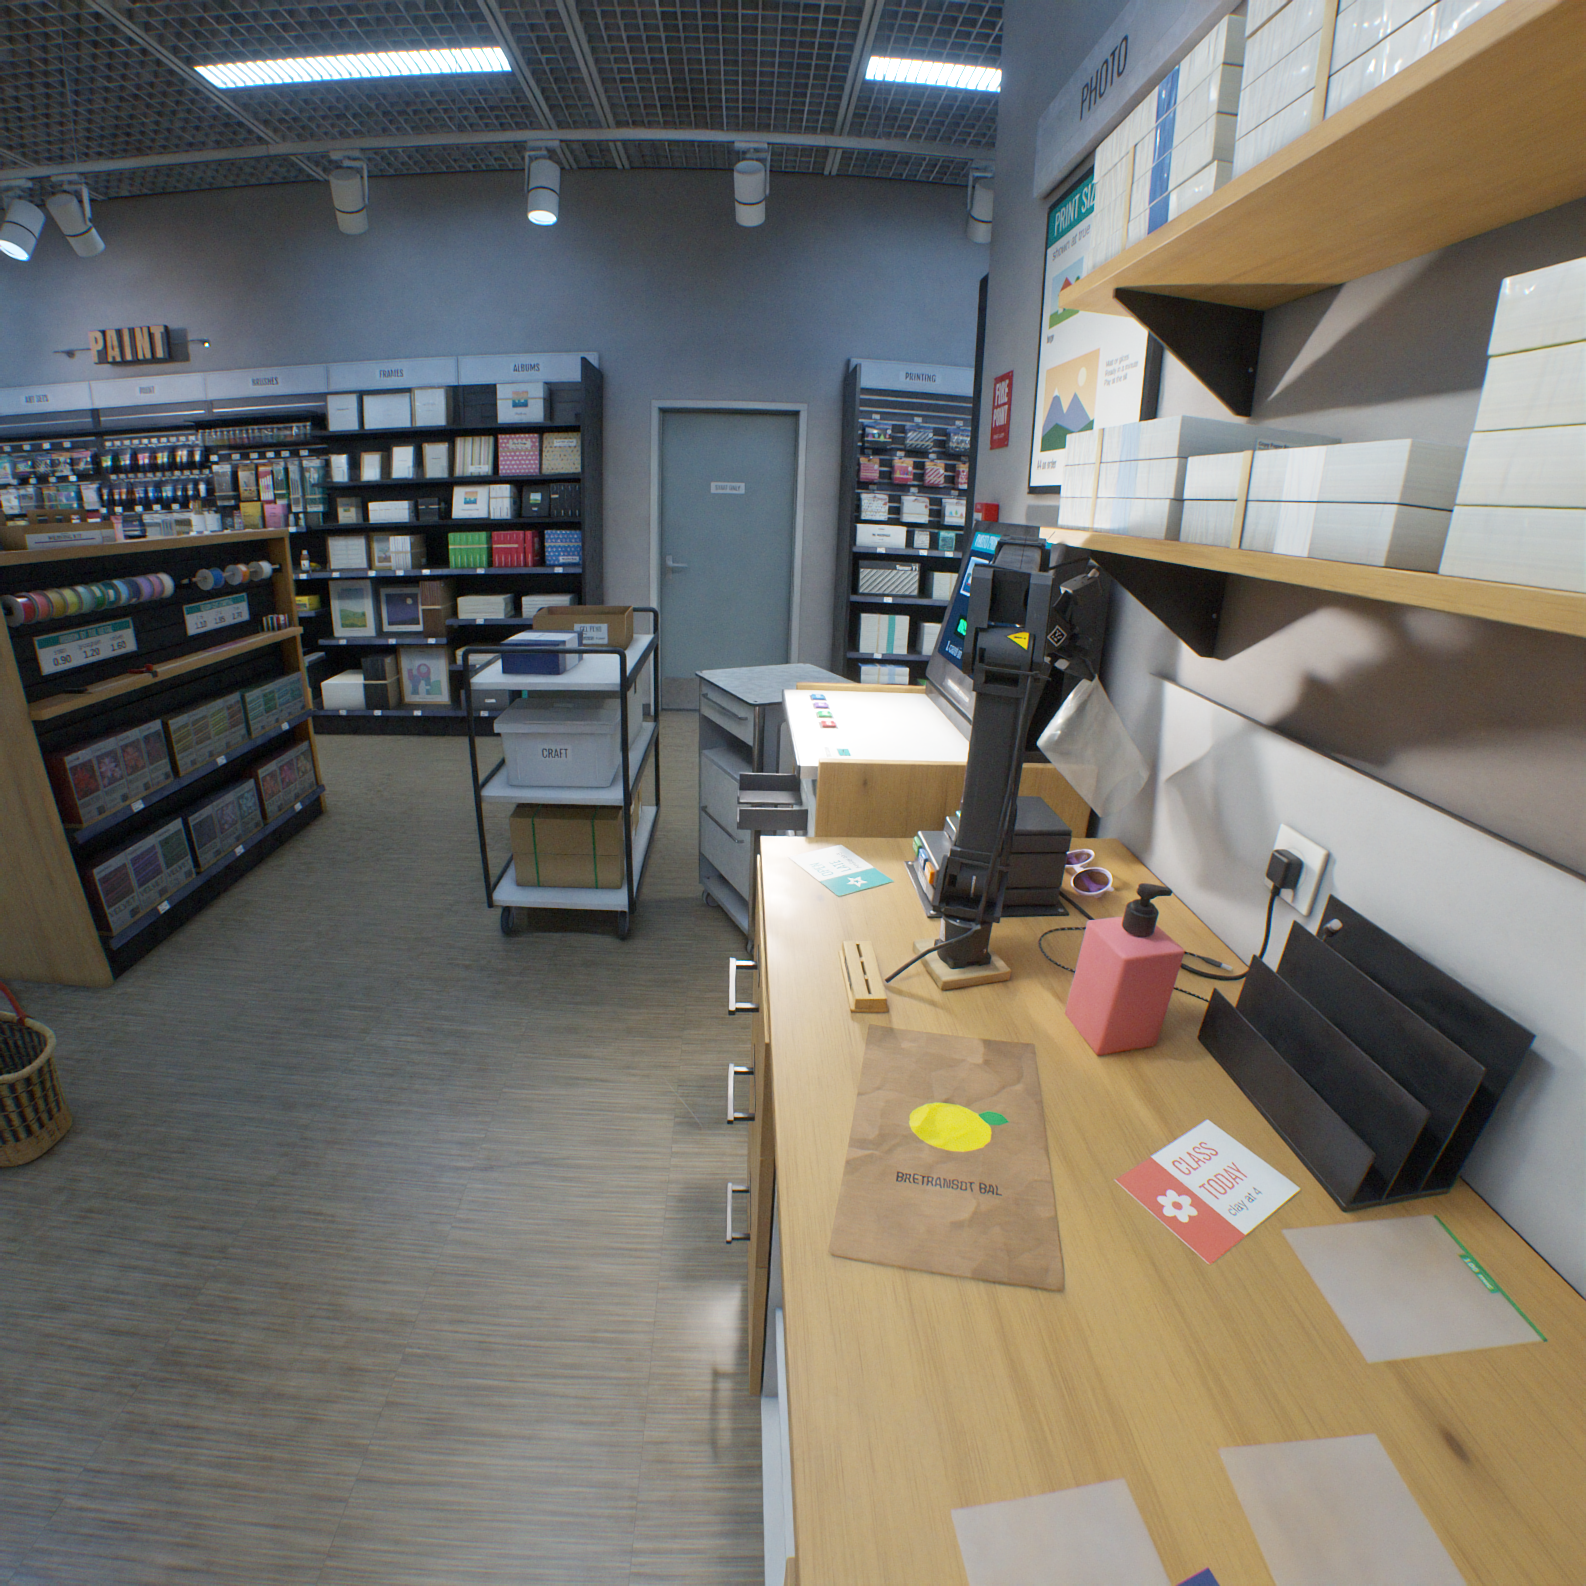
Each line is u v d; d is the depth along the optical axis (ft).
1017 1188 1.906
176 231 13.122
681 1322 4.169
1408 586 1.390
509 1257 4.519
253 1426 3.345
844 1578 1.077
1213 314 2.802
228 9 7.886
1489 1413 1.252
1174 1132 2.078
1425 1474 1.164
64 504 14.484
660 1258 4.602
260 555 9.661
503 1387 3.707
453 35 8.780
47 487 14.406
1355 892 2.347
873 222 13.659
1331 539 1.671
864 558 15.804
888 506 15.440
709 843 8.688
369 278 13.689
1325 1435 1.250
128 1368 3.519
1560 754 1.675
